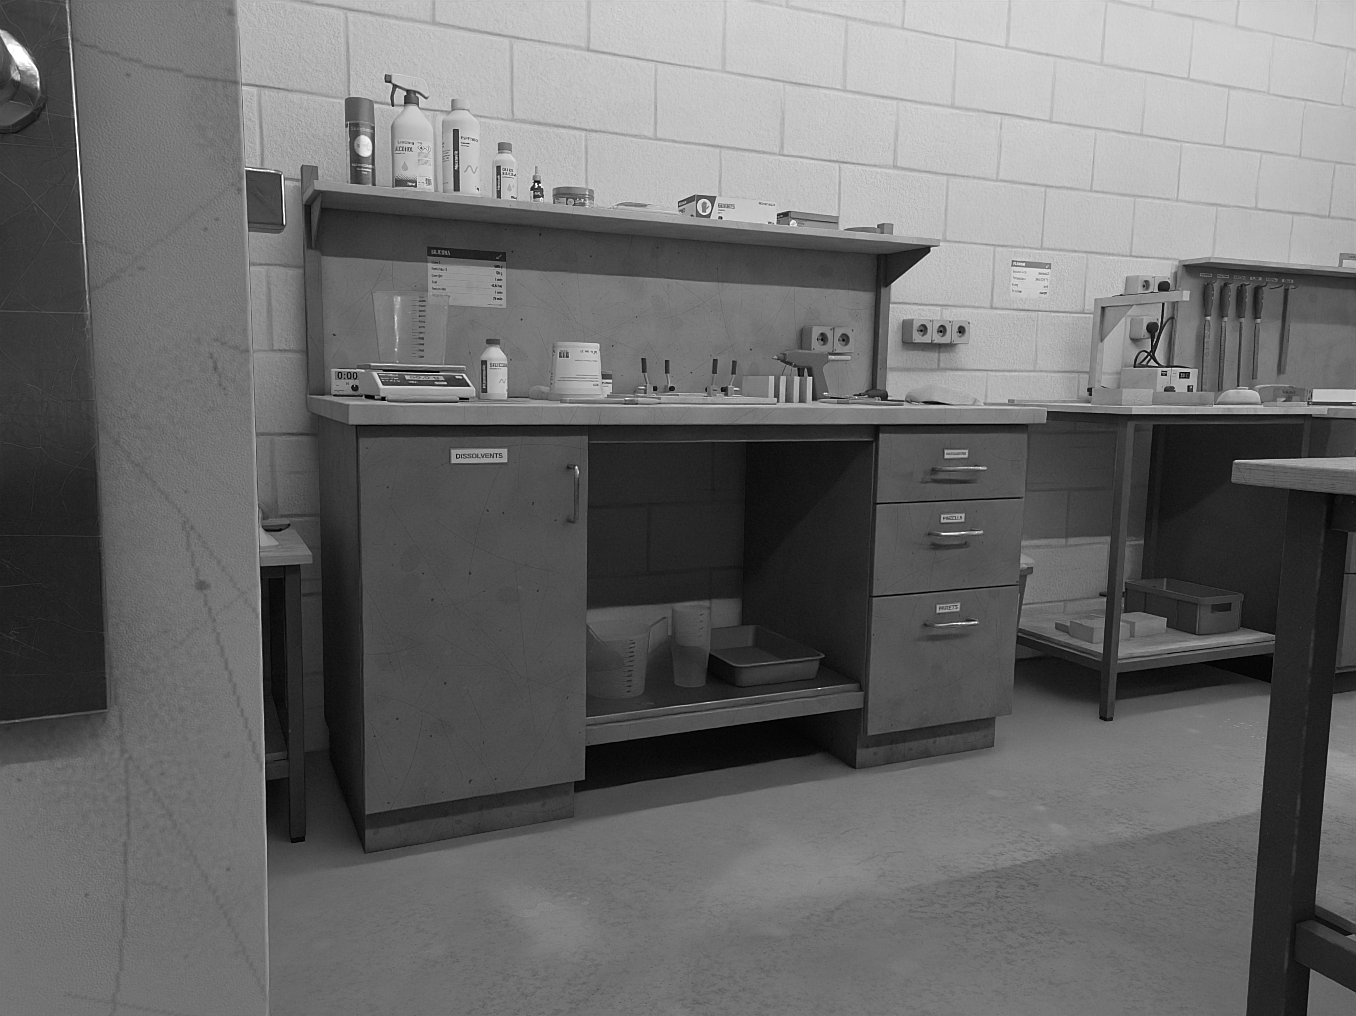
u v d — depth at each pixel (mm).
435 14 2554
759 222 2739
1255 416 3101
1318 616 1308
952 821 2285
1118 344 3635
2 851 332
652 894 1935
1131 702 3182
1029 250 3421
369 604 1975
